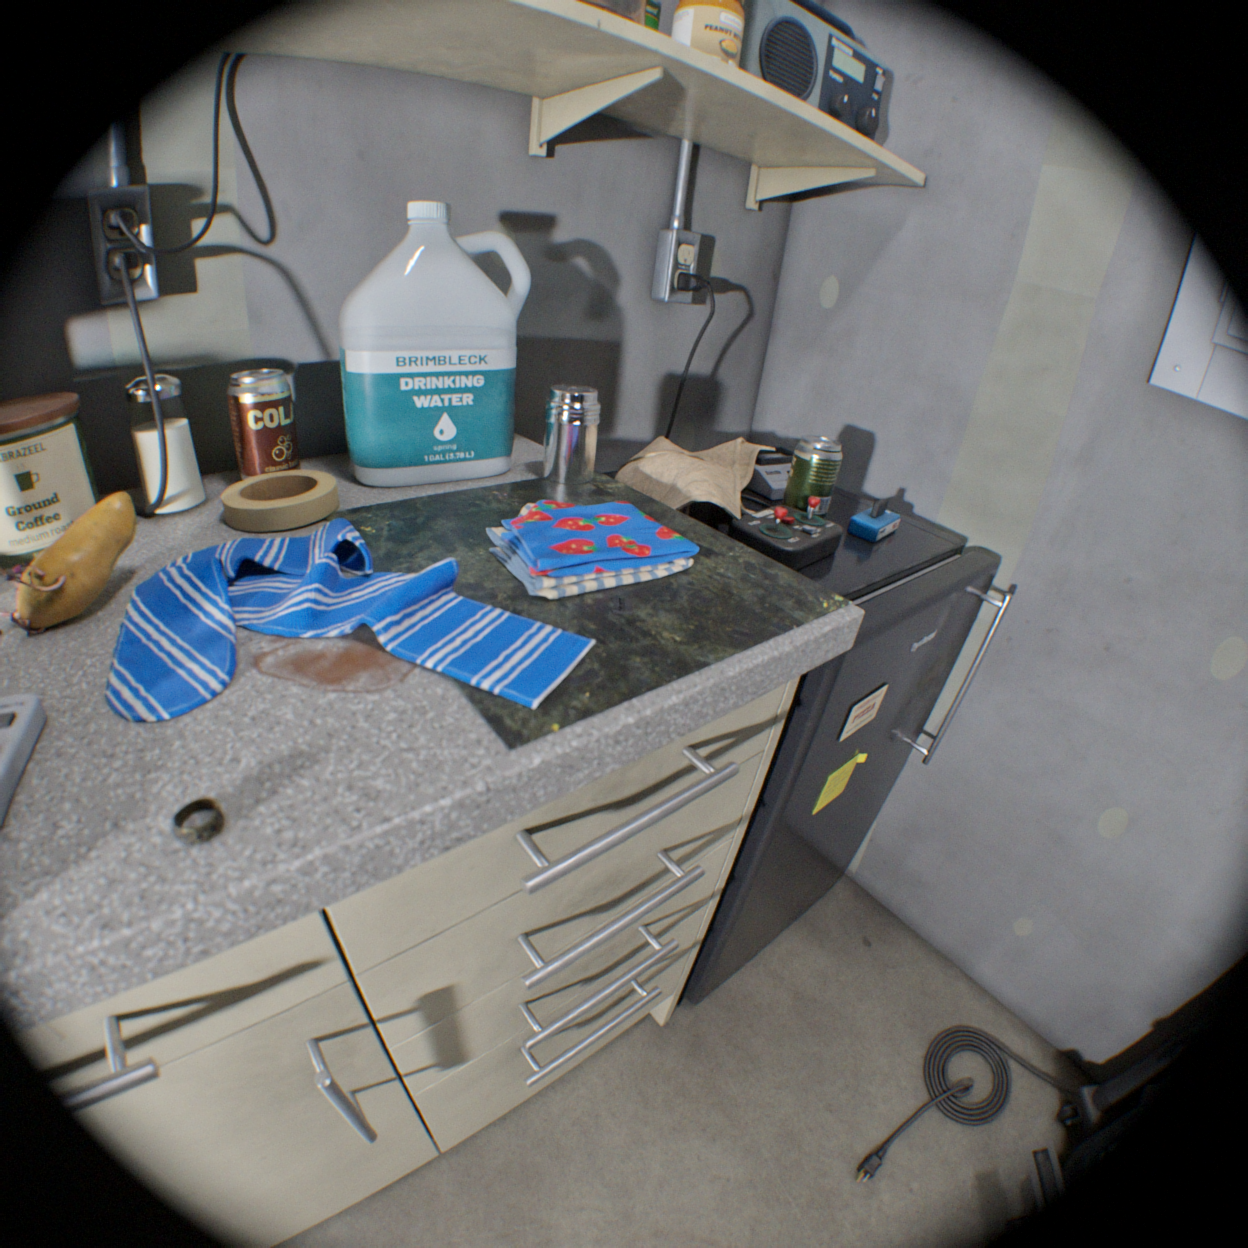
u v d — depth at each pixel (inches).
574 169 27.84
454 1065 21.08
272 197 20.64
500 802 11.91
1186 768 27.59
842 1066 36.95
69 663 12.69
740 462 36.28
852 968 43.69
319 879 9.76
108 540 14.37
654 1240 27.37
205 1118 13.23
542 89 22.76
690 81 20.08
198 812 9.80
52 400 16.34
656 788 19.33
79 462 16.76
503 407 25.29
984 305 30.41
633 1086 35.35
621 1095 34.78
